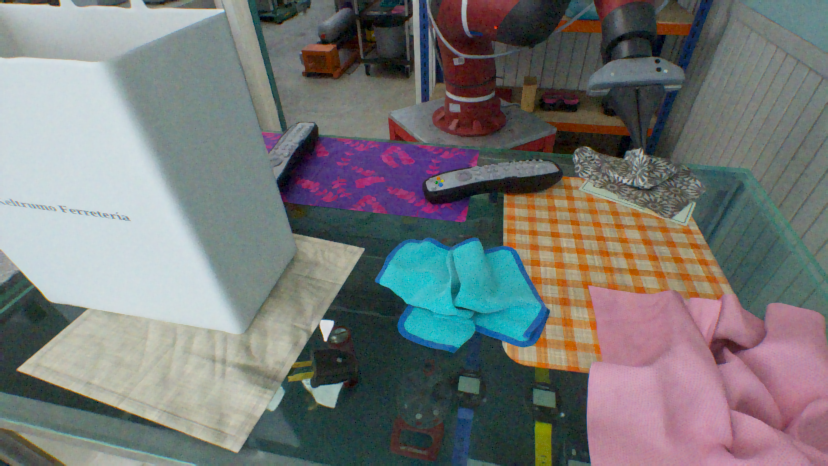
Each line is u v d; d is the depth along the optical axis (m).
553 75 2.067
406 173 0.699
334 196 0.652
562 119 1.827
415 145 0.773
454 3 0.861
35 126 0.311
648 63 0.651
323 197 0.650
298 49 4.387
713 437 0.352
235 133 0.400
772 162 1.149
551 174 0.627
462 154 0.744
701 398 0.356
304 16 5.501
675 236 0.561
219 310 0.427
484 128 1.110
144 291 0.435
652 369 0.361
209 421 0.380
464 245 0.528
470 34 0.902
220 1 2.167
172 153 0.326
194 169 0.352
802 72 1.071
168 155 0.321
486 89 1.062
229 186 0.400
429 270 0.506
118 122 0.290
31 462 0.541
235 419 0.381
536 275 0.511
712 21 1.598
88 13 0.397
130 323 0.468
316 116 3.098
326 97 3.373
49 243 0.413
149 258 0.393
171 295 0.429
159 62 0.304
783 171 1.101
